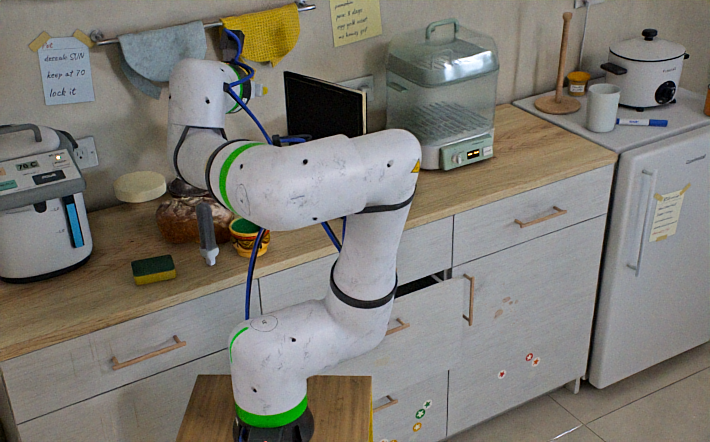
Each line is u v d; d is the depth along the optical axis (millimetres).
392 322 2131
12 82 1947
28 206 1792
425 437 2483
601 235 2503
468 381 2477
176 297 1831
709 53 3139
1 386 1815
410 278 2177
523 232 2324
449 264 2229
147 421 1939
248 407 1587
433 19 2456
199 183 1549
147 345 1851
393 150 1328
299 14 2232
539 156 2378
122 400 1879
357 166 1289
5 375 1712
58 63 1977
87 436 1873
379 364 2172
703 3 3009
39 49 1945
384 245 1448
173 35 2014
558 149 2413
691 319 2864
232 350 1546
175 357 1902
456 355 2313
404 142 1340
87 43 1990
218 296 1891
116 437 1914
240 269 1910
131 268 1924
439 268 2216
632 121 2532
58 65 1979
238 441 1647
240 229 1981
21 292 1852
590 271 2550
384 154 1321
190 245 2004
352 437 1667
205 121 1617
